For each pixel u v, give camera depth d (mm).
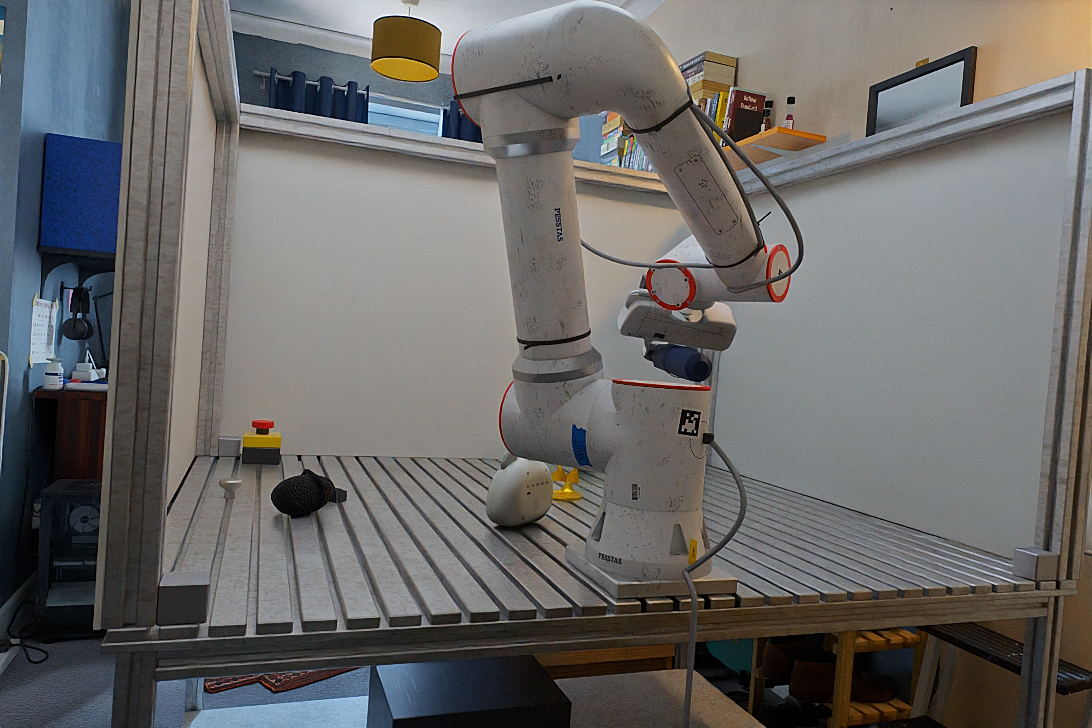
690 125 845
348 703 1597
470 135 4331
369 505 1180
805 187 1635
